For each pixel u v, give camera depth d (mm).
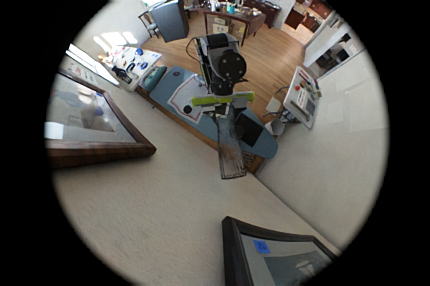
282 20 1370
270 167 1234
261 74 1628
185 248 65
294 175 748
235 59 159
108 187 67
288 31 1818
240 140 662
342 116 421
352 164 227
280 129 1344
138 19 919
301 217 390
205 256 63
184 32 1520
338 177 302
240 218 194
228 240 90
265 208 339
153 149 217
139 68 865
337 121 475
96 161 68
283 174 909
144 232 56
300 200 507
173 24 1206
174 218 106
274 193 842
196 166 395
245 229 127
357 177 154
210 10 962
